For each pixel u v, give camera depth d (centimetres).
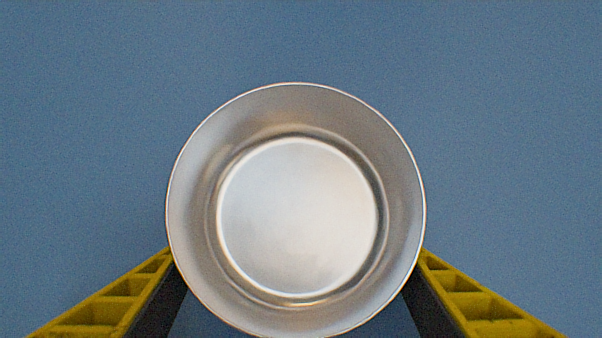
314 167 15.0
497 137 15.4
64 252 14.3
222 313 10.7
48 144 15.3
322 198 14.7
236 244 14.3
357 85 15.9
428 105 15.7
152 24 16.5
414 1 16.8
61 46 16.3
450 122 15.5
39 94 15.8
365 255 14.2
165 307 10.5
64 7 16.7
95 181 15.0
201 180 13.8
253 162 15.0
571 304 14.0
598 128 15.5
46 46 16.3
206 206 14.4
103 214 14.7
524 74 16.0
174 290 11.3
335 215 14.6
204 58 16.1
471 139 15.4
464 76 16.0
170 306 10.9
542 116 15.6
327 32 16.4
